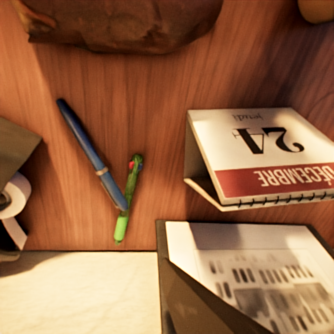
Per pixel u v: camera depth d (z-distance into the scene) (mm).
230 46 171
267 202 123
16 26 143
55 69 159
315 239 288
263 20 165
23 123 176
